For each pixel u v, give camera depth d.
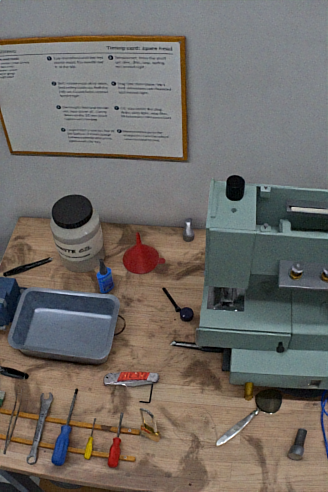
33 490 1.403
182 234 1.381
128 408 1.069
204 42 0.979
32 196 1.381
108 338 1.110
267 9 0.904
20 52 1.028
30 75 1.071
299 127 1.104
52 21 0.976
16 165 1.299
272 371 0.951
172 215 1.370
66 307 1.222
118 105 1.111
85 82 1.073
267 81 1.028
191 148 1.192
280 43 0.956
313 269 0.811
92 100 1.108
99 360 1.110
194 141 1.175
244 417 1.045
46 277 1.304
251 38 0.957
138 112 1.119
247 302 0.979
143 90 1.073
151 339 1.179
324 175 1.197
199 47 0.989
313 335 0.930
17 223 1.430
